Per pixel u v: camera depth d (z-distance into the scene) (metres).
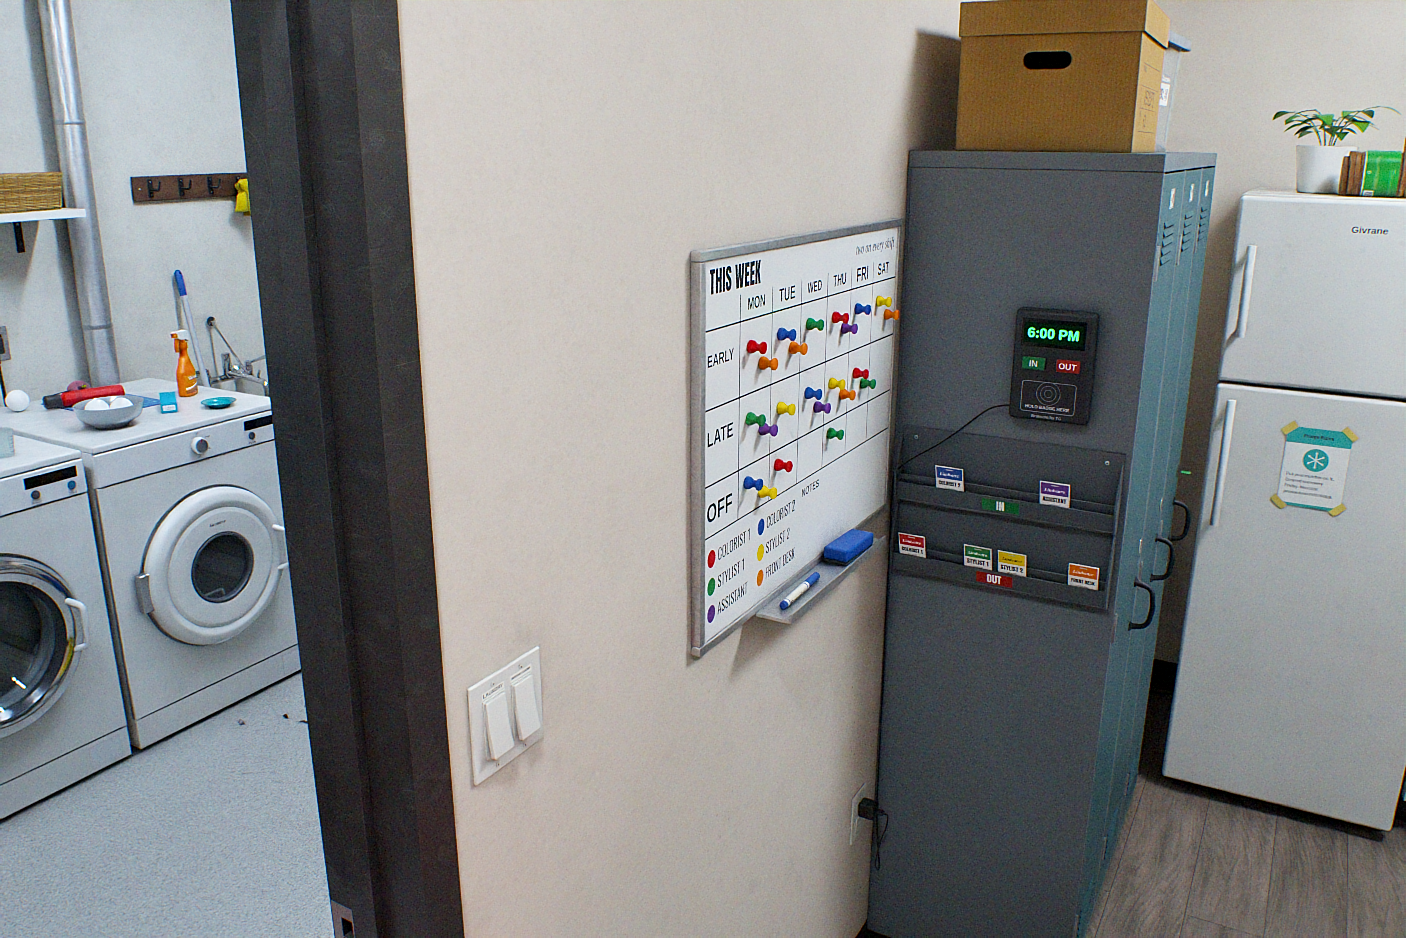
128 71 3.843
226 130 4.229
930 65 2.041
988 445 2.052
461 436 1.046
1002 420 2.031
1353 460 2.693
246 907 2.651
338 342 0.940
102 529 3.119
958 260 2.000
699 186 1.367
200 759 3.299
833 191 1.729
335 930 1.168
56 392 3.787
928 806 2.315
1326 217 2.595
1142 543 2.261
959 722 2.230
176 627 3.321
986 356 2.017
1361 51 3.011
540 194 1.098
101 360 3.812
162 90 3.968
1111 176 1.832
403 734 1.026
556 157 1.111
